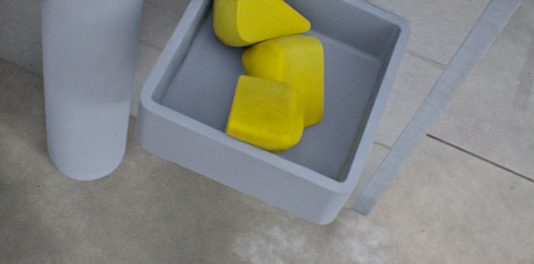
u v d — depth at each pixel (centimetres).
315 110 97.7
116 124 122.0
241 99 88.6
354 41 104.5
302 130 89.9
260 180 90.5
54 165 132.8
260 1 95.8
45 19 102.2
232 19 95.1
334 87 102.4
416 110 113.3
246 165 89.0
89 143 122.8
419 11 98.4
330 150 98.1
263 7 96.1
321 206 90.4
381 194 133.3
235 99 88.6
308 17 103.9
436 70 105.5
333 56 104.6
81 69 106.4
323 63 103.8
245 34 95.2
